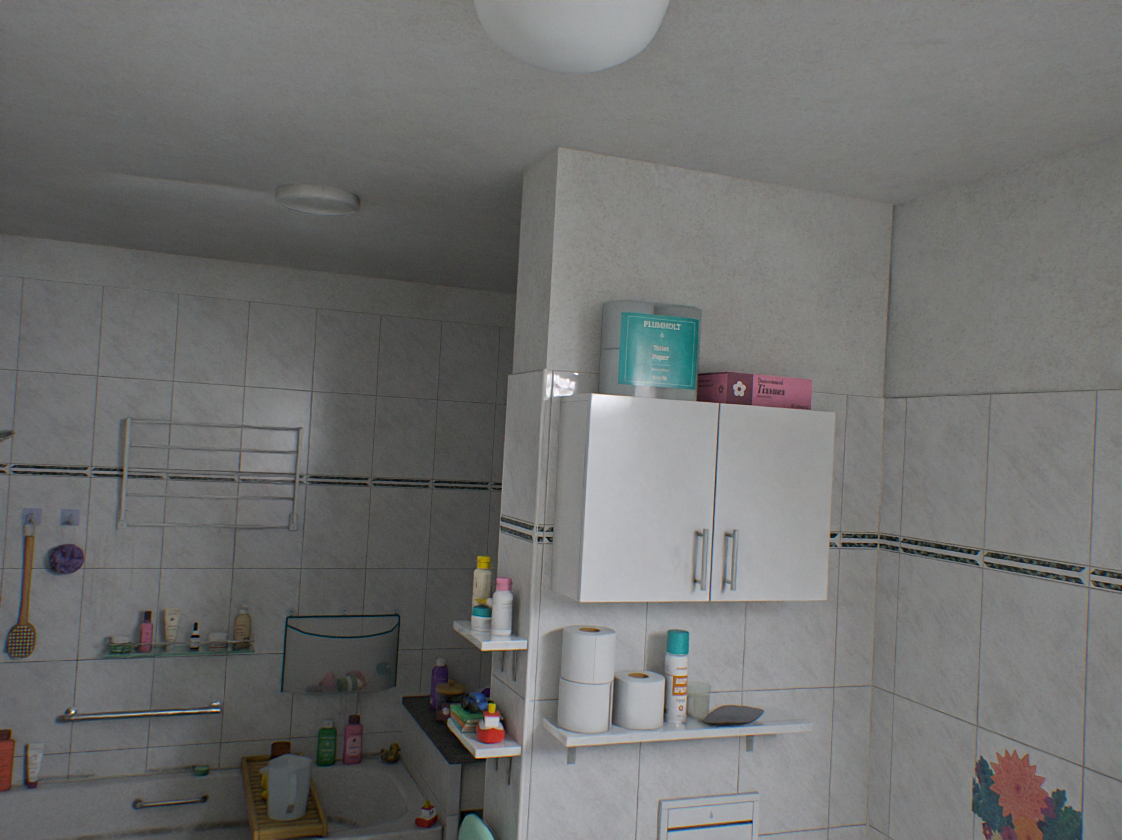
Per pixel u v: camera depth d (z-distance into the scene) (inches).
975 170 81.98
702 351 86.22
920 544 87.57
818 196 90.72
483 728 80.48
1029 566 76.46
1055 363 75.70
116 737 140.27
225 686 145.59
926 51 59.03
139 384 141.37
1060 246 75.98
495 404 161.05
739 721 80.23
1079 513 72.58
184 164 93.72
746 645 87.44
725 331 87.08
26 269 136.52
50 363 137.26
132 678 141.01
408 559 155.63
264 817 125.30
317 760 148.65
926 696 85.89
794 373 89.74
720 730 80.11
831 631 90.78
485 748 78.95
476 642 80.18
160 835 139.23
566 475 78.55
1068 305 74.95
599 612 82.19
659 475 76.87
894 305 93.15
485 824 87.59
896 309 92.86
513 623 83.78
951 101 66.84
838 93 66.34
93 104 77.69
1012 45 57.71
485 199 100.28
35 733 136.60
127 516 139.67
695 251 85.98
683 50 60.57
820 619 90.34
